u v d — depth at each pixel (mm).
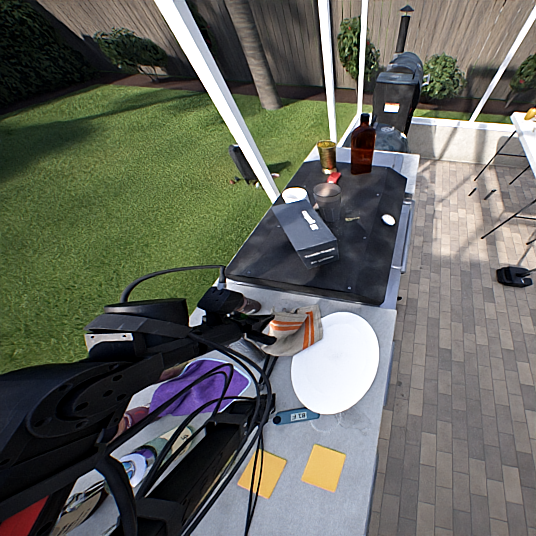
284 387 473
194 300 1497
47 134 2860
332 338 531
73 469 119
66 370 130
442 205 2131
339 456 405
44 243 1763
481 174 2458
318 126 3081
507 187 2319
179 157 2579
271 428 431
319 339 518
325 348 517
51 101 3496
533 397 1188
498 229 1946
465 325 1421
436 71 3162
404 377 1237
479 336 1380
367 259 533
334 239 406
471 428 1104
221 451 265
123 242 1789
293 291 606
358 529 356
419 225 1962
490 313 1472
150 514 185
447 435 1087
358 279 493
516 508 943
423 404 1162
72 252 1713
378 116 1531
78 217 1951
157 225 1919
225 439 282
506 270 1613
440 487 978
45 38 3475
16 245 1760
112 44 3399
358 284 487
